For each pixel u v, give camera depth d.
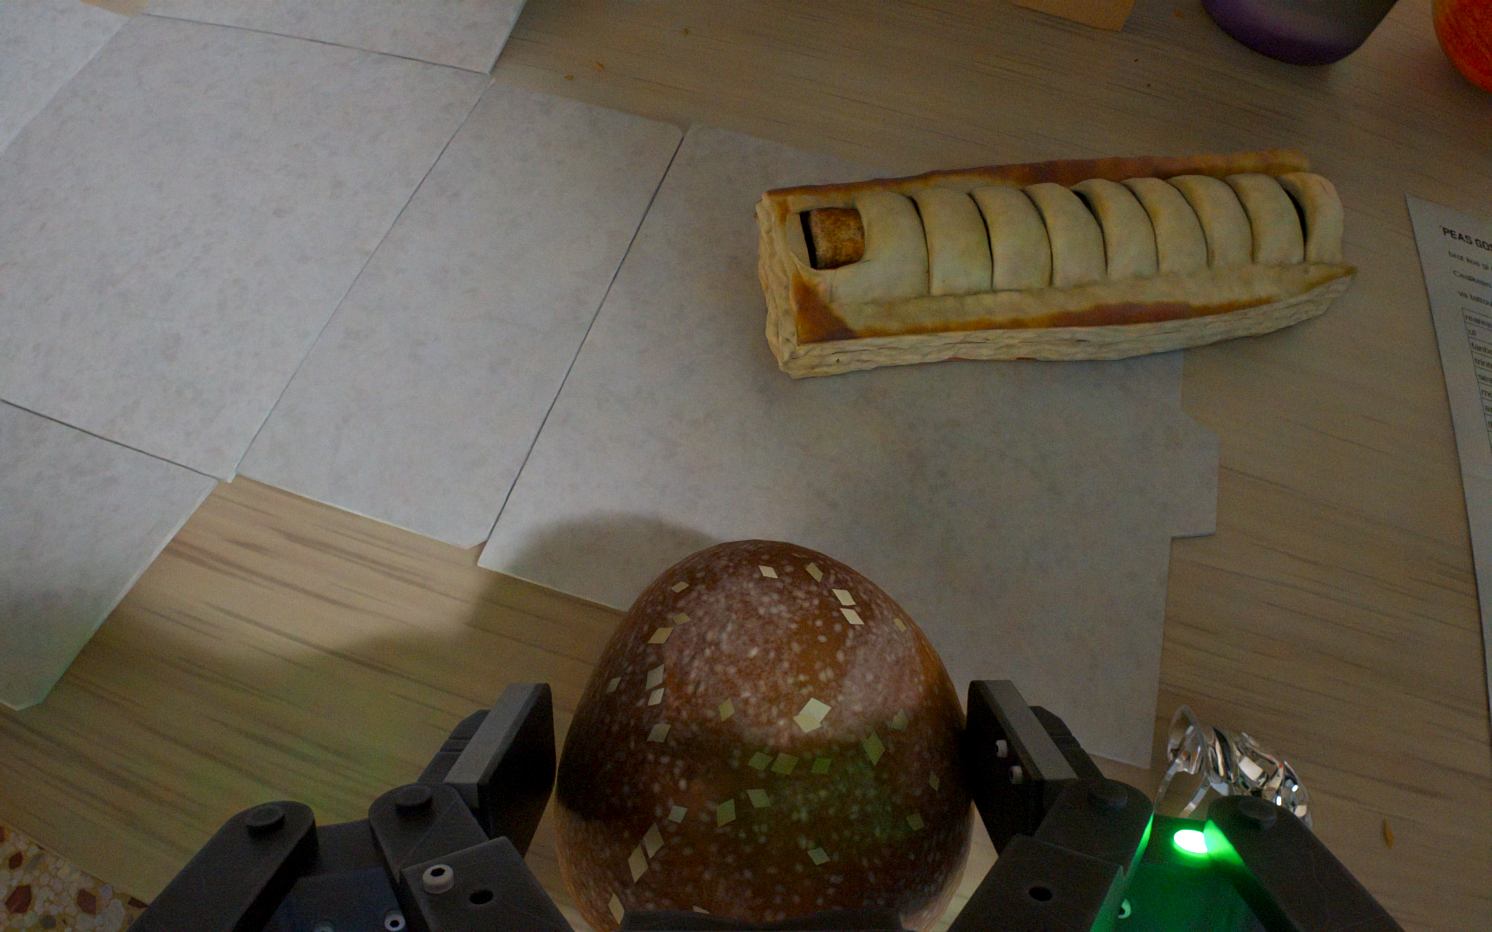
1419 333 0.246
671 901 0.125
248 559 0.193
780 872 0.125
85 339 0.215
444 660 0.185
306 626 0.187
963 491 0.209
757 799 0.127
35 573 0.175
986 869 0.172
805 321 0.208
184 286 0.225
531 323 0.225
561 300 0.229
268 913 0.089
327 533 0.197
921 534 0.203
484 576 0.194
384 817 0.104
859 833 0.129
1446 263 0.260
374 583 0.192
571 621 0.191
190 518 0.196
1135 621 0.196
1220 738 0.167
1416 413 0.232
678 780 0.129
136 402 0.207
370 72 0.267
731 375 0.221
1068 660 0.191
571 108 0.263
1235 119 0.285
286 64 0.268
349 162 0.248
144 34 0.275
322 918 0.100
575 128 0.259
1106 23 0.299
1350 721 0.190
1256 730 0.188
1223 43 0.306
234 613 0.187
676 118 0.266
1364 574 0.207
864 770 0.133
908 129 0.269
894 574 0.198
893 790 0.133
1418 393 0.235
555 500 0.202
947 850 0.136
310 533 0.197
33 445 0.198
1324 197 0.217
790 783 0.129
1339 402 0.231
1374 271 0.256
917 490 0.209
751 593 0.144
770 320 0.223
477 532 0.197
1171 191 0.218
